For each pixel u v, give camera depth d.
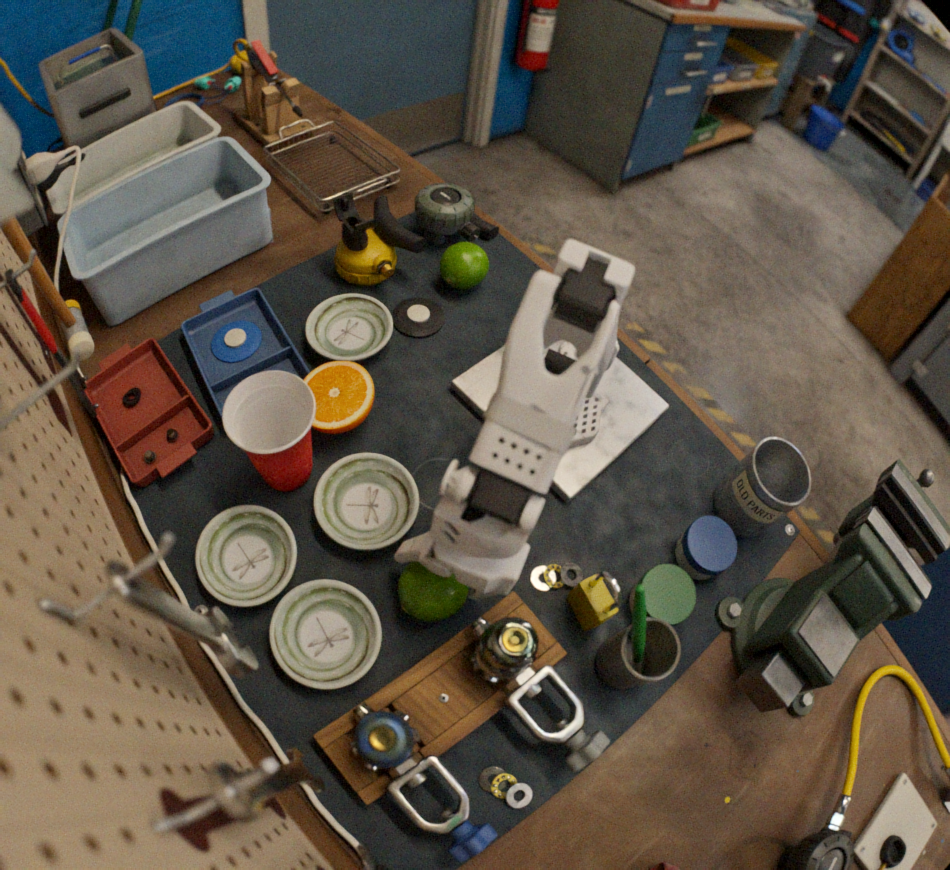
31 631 0.169
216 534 0.511
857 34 2.614
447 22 1.781
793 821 0.410
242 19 1.265
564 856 0.405
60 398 0.451
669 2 1.480
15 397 0.302
